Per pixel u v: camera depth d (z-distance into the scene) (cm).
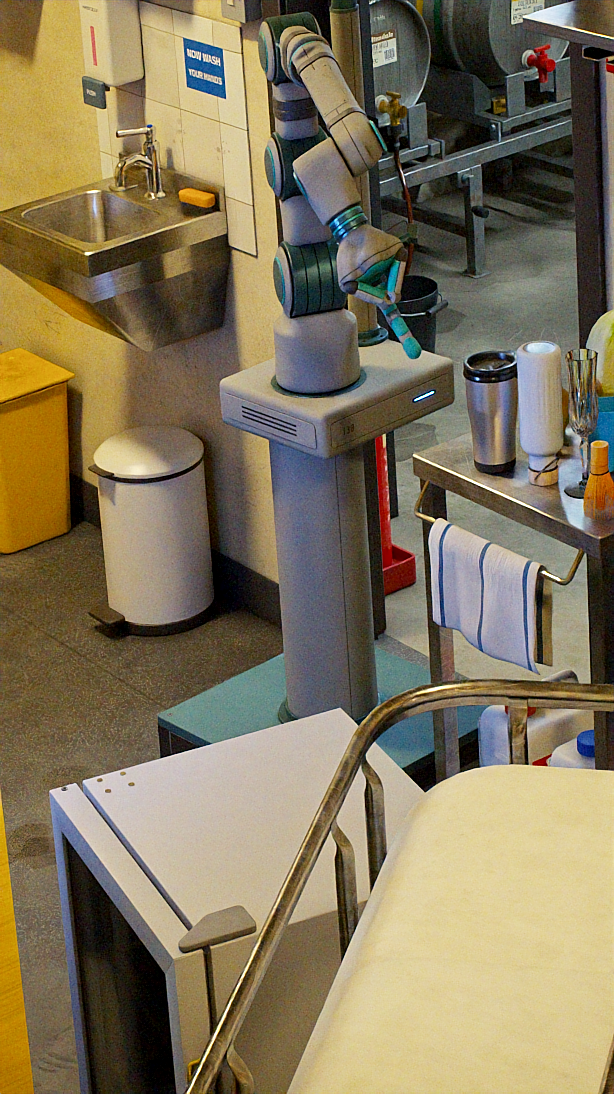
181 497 640.6
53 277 619.1
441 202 904.0
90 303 609.4
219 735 536.6
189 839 386.4
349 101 469.3
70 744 608.0
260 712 543.1
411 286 787.5
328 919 366.7
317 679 529.4
